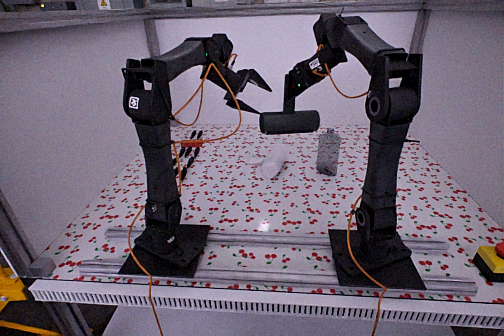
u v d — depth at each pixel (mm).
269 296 682
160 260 737
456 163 1080
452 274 718
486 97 928
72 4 1767
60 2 1708
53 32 850
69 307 868
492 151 898
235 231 832
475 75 982
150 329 1108
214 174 1180
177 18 1419
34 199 794
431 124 1263
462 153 1046
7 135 712
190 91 1595
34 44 785
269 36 1425
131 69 580
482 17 952
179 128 1644
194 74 1547
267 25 1401
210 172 1195
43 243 827
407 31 1365
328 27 760
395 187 643
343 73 1482
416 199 992
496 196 879
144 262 733
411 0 1269
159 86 588
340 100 1551
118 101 1197
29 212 779
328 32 754
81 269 732
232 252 803
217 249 815
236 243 819
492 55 904
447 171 1137
